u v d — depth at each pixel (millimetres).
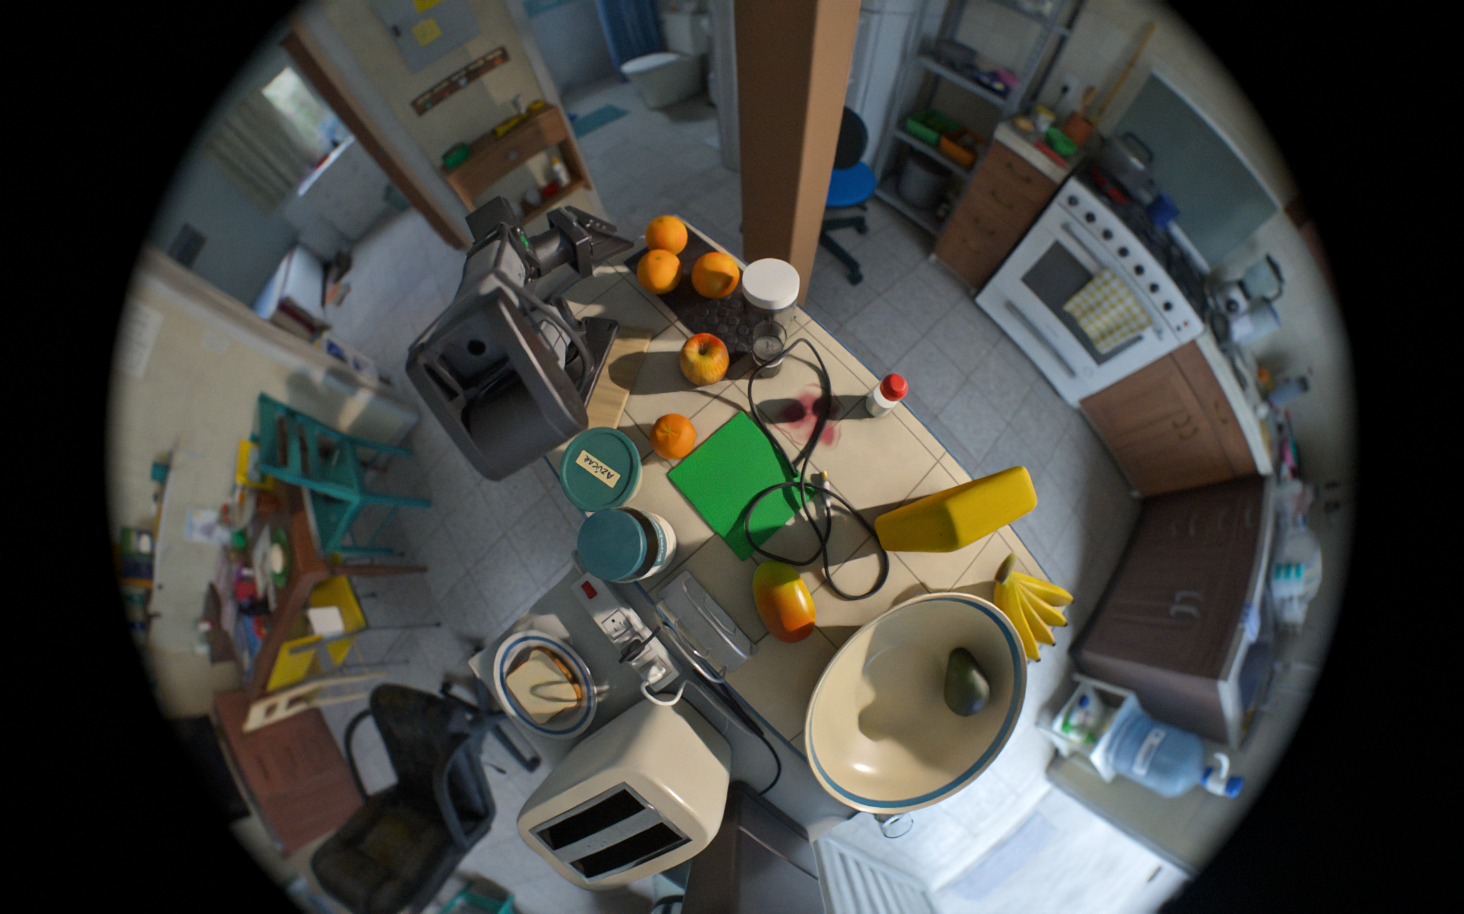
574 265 464
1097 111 608
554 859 233
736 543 479
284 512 711
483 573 1379
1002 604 408
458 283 1807
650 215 1812
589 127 2171
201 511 523
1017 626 394
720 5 859
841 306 1603
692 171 1905
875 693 415
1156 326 743
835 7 281
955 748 348
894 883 815
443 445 1538
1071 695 1088
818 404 524
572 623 486
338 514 1011
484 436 216
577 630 483
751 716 444
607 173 1959
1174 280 591
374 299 1890
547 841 244
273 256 1542
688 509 496
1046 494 1344
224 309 407
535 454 241
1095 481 1336
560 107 933
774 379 536
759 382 535
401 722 722
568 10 1620
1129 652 784
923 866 920
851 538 477
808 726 334
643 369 550
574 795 261
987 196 1094
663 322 569
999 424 1435
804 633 405
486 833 635
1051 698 1102
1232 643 348
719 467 505
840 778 334
